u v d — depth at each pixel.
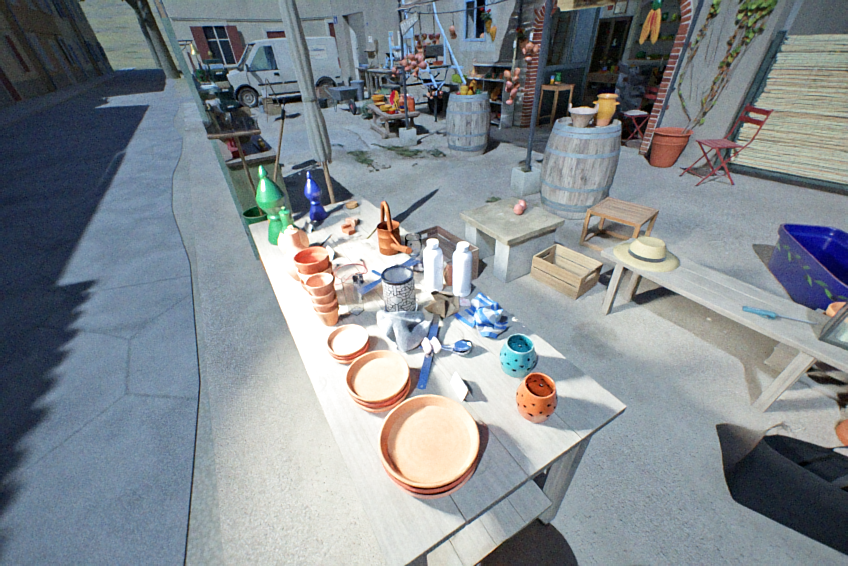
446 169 5.200
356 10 11.680
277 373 2.137
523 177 4.093
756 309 1.710
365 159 5.747
